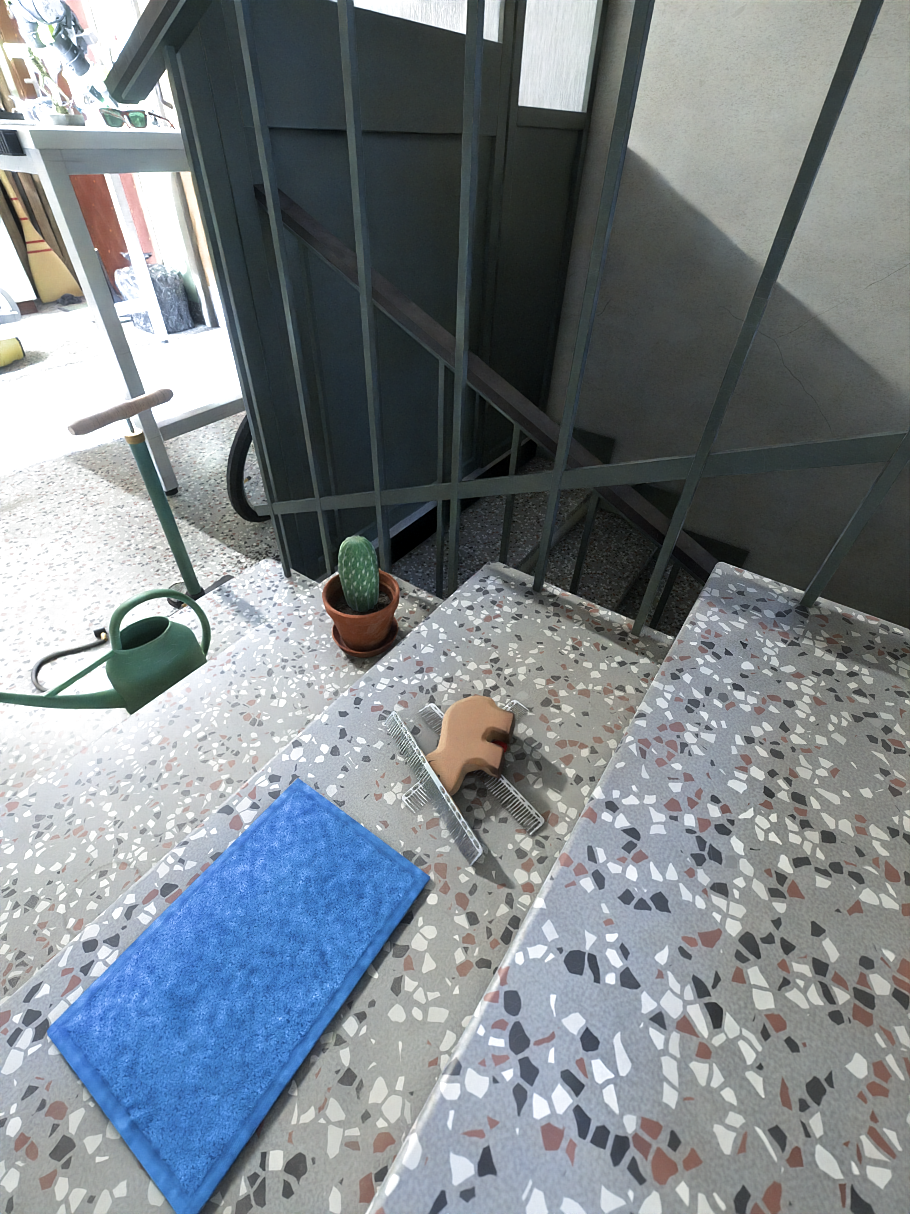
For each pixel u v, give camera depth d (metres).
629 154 1.613
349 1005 0.414
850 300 1.501
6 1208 0.332
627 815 0.391
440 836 0.515
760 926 0.338
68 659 1.213
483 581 0.810
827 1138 0.267
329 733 0.598
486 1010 0.301
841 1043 0.295
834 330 1.556
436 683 0.657
